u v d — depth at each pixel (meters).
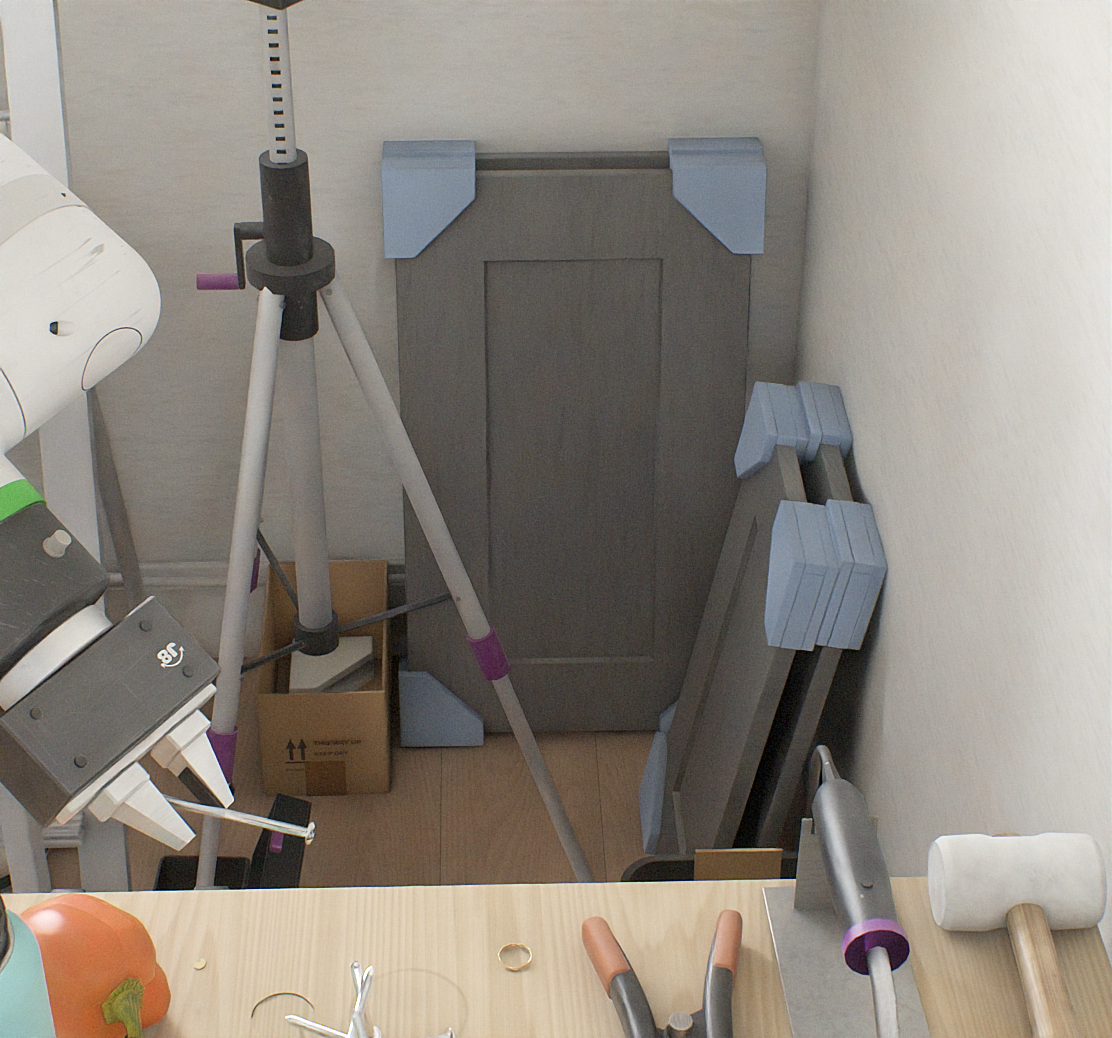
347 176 2.466
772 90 2.421
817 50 2.395
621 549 2.593
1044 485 1.459
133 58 2.377
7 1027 0.951
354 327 1.947
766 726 2.149
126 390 2.619
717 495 2.558
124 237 2.502
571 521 2.575
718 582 2.385
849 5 2.193
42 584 1.065
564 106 2.424
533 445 2.532
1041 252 1.458
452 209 2.387
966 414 1.690
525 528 2.577
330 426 2.657
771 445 2.207
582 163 2.427
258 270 1.888
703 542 2.584
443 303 2.446
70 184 2.049
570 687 2.664
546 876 2.507
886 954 1.145
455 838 2.558
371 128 2.433
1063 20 1.395
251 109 2.416
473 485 2.544
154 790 1.086
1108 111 1.298
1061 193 1.406
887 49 1.994
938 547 1.802
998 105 1.572
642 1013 1.187
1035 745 1.493
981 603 1.649
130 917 1.189
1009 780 1.568
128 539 2.582
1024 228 1.502
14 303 1.108
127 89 2.398
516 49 2.384
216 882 2.433
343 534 2.749
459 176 2.371
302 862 2.289
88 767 1.060
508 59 2.391
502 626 2.633
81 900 1.194
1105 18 1.302
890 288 1.996
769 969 1.244
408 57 2.386
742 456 2.297
